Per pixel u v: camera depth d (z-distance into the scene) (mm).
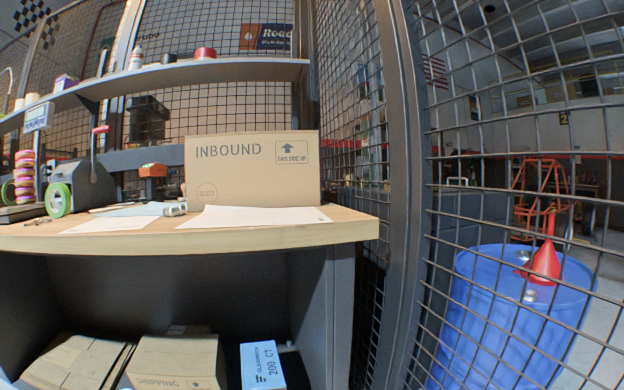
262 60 805
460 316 480
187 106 3763
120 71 827
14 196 510
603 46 2184
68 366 507
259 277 1105
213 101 3876
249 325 1118
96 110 813
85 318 863
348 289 478
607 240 1813
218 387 615
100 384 514
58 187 461
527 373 288
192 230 356
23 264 562
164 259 981
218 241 366
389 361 516
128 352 791
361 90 4534
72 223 397
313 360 635
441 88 5031
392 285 522
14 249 232
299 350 919
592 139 2558
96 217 495
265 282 1115
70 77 633
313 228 402
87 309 867
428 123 418
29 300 548
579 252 1801
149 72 705
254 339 1108
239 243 375
